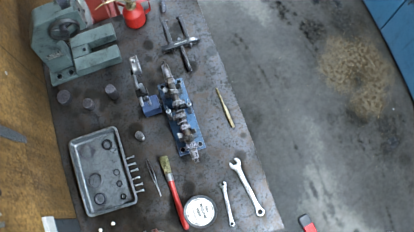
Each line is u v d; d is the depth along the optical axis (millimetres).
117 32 1276
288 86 2185
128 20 1221
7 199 628
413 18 1808
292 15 2324
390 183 2024
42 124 1069
